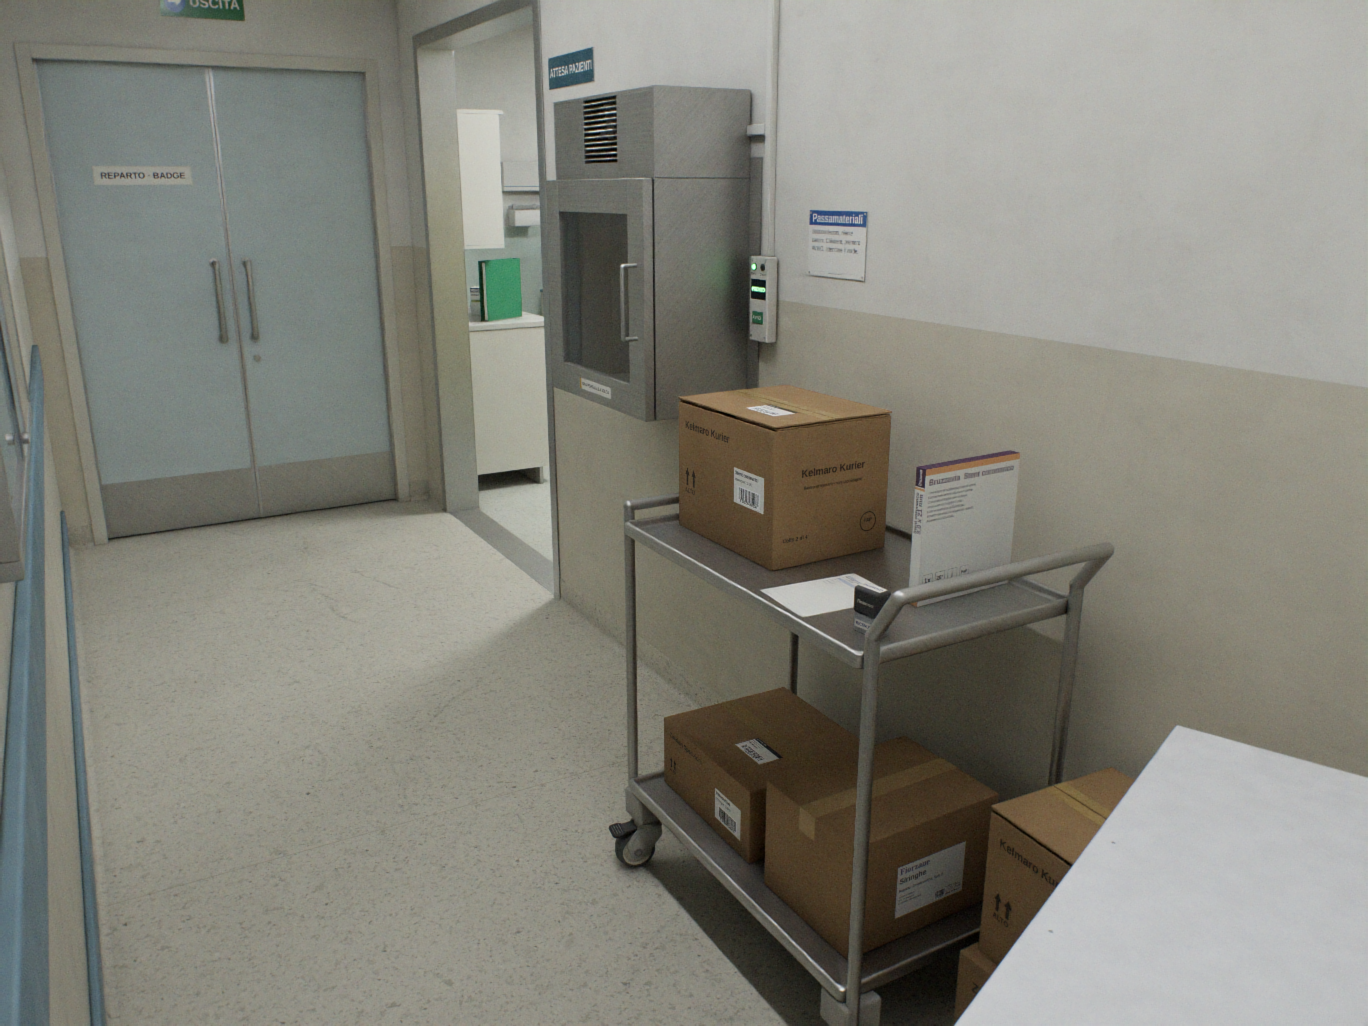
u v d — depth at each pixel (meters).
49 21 4.427
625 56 3.209
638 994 2.200
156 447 5.076
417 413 5.604
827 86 2.422
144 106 4.710
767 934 2.376
